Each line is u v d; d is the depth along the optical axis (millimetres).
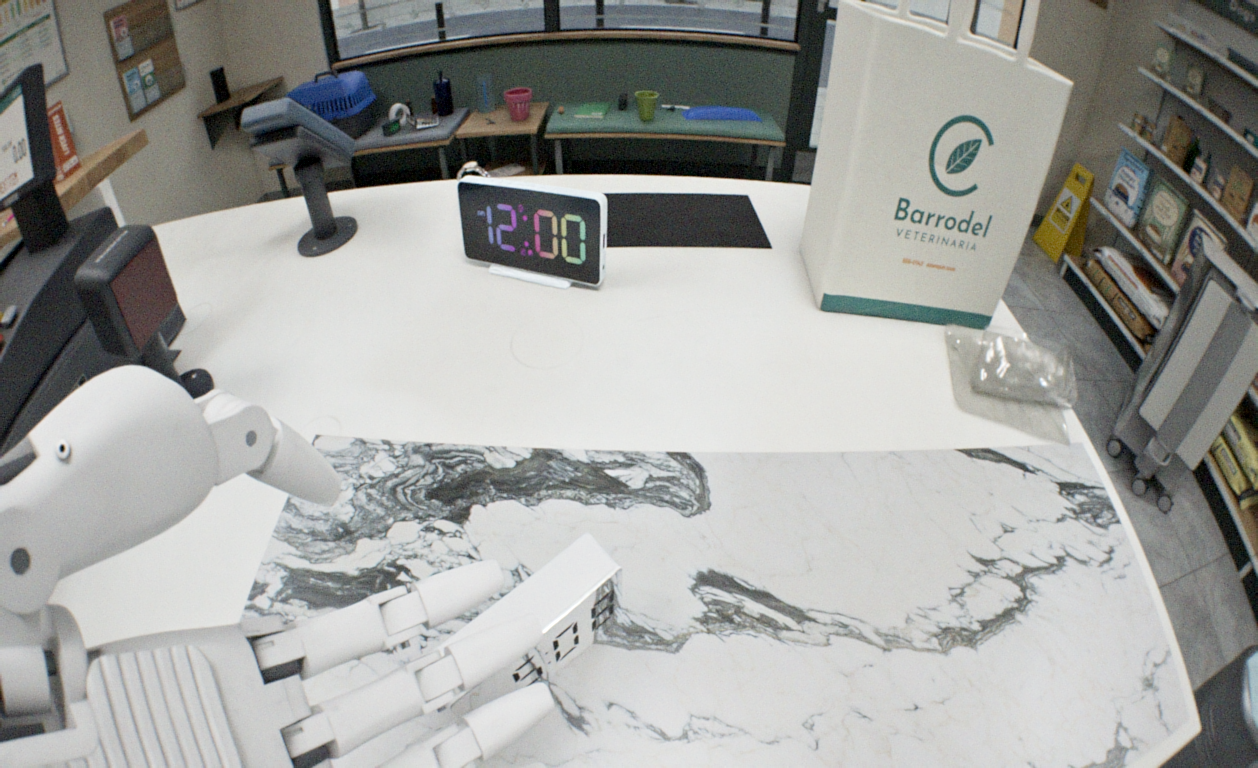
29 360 268
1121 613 251
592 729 251
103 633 243
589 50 2501
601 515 347
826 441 390
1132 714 196
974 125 359
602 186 703
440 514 345
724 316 499
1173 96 1437
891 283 473
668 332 482
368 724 106
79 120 1303
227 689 72
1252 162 949
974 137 365
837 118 440
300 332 492
